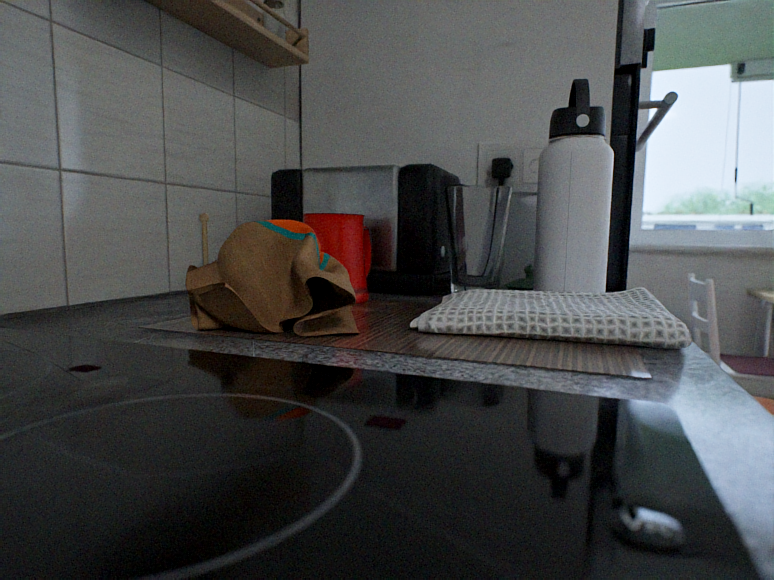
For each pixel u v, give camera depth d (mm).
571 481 172
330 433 211
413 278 719
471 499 159
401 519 148
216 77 762
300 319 421
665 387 296
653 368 338
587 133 622
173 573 123
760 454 206
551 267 642
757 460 200
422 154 907
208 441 201
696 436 224
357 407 243
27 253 514
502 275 879
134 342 399
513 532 142
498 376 315
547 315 418
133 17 618
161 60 662
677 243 2569
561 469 181
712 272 2459
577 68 804
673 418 233
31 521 145
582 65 801
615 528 142
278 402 248
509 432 214
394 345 394
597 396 263
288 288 457
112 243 607
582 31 796
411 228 713
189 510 151
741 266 2414
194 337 420
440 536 140
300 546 135
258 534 140
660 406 249
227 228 804
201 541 136
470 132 873
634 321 397
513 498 160
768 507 165
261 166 881
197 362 323
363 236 642
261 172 882
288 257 463
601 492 165
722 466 195
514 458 189
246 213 848
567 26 803
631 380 310
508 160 821
